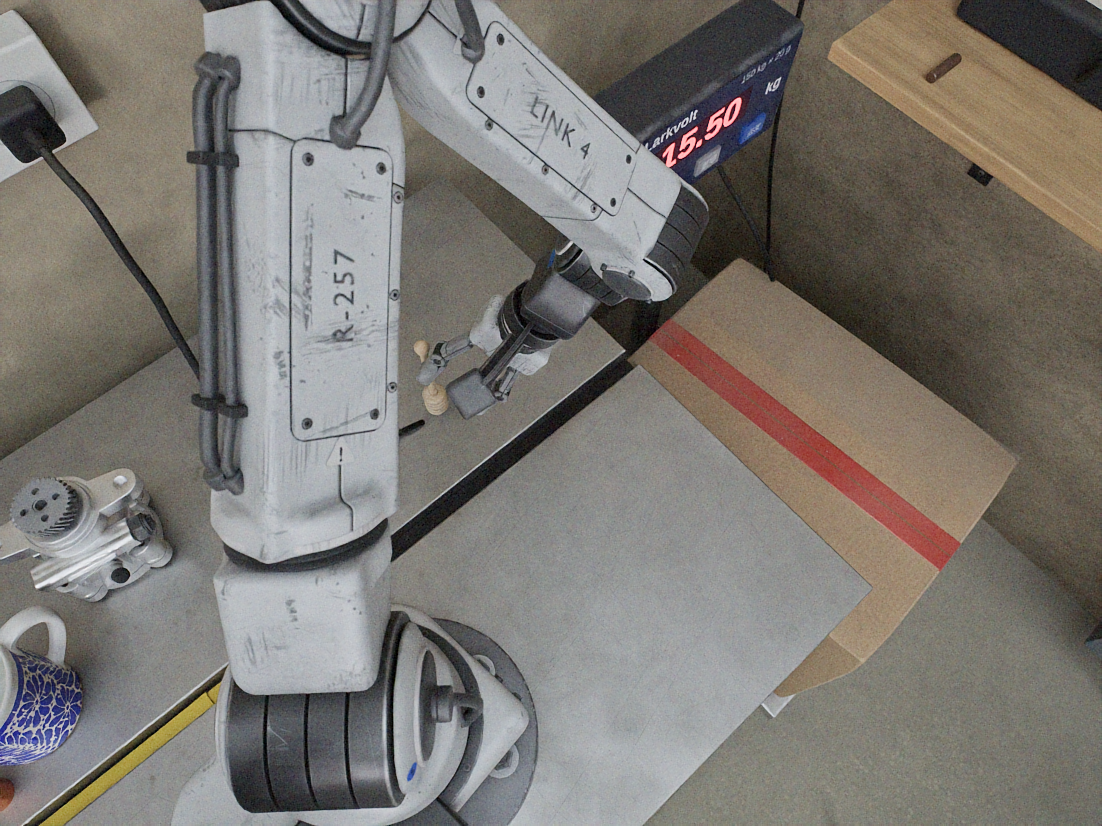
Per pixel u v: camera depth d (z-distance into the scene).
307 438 0.276
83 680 0.622
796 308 1.104
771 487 0.994
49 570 0.580
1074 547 1.337
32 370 0.756
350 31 0.248
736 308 1.104
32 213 0.645
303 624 0.290
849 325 1.434
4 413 0.769
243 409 0.274
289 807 0.316
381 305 0.287
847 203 1.255
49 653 0.601
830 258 1.364
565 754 0.603
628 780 0.596
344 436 0.288
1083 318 1.055
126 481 0.607
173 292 0.807
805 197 1.320
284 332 0.263
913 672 1.364
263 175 0.250
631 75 0.750
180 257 0.782
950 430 1.029
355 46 0.255
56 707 0.580
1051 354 1.131
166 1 0.599
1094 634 1.260
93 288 0.738
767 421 1.030
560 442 0.711
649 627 0.644
